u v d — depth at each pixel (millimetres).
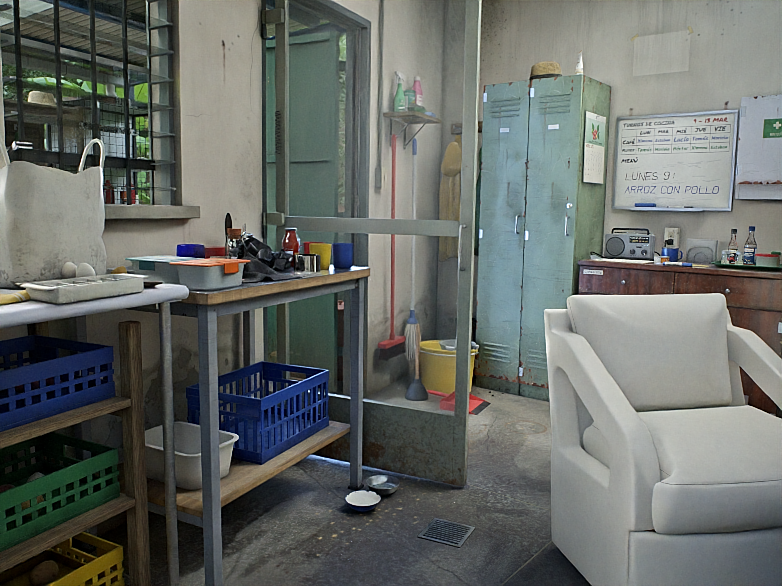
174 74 2321
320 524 2243
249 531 2184
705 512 1531
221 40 2486
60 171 1737
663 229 3630
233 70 2559
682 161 3524
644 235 3548
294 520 2268
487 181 3825
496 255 3831
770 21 3210
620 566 1657
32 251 1517
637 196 3692
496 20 4157
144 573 1706
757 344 2041
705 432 1702
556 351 2014
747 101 3178
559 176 3543
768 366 1959
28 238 1509
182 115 2335
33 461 1898
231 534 2161
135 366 1635
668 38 3520
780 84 3210
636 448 1616
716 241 3369
